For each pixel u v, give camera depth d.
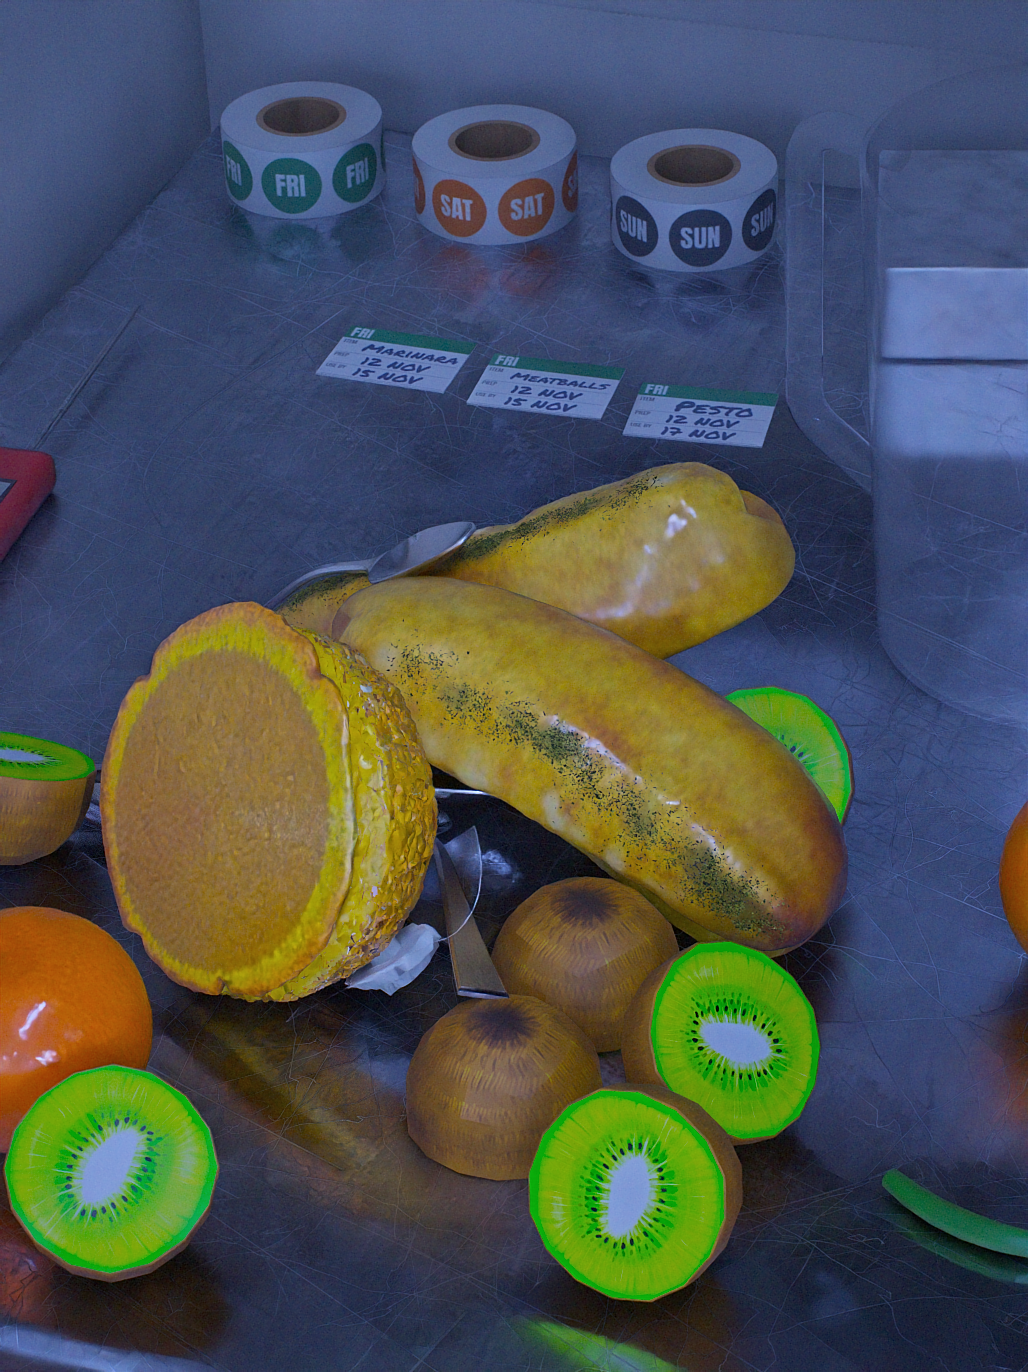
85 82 1.398
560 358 1.303
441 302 1.342
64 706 1.126
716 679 1.127
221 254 1.381
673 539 1.030
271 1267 0.911
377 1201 0.931
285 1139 0.952
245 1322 0.895
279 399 1.285
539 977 0.971
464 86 1.473
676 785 0.984
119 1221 0.891
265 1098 0.966
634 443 1.250
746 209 1.347
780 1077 0.932
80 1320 0.898
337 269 1.367
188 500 1.228
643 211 1.348
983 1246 0.905
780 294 1.338
